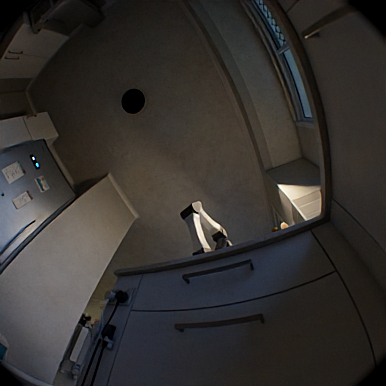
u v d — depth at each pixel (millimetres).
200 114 1661
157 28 1167
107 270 3404
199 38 1219
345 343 125
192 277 446
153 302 415
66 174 2147
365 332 113
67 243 1219
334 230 334
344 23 66
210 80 1461
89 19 917
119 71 1441
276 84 1185
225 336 261
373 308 134
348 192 250
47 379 372
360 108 140
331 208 342
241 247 440
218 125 1703
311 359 141
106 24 1095
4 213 726
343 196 273
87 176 2172
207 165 1951
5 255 643
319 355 139
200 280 425
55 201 1244
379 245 167
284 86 1119
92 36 1168
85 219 1522
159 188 2167
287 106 1273
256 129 1434
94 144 1917
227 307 321
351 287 201
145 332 330
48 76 1393
